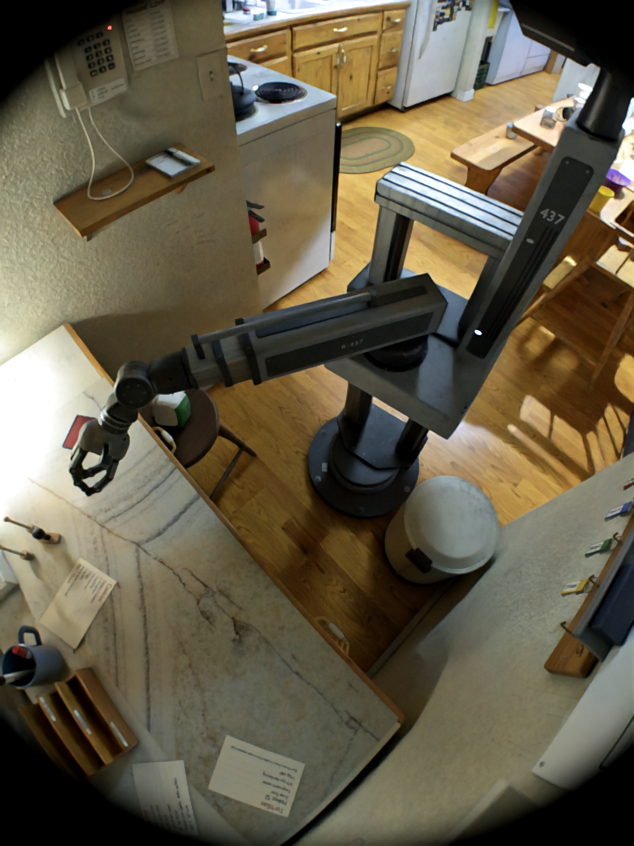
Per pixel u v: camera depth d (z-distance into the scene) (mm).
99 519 827
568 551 720
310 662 717
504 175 2899
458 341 905
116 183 906
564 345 2081
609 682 336
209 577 784
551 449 1775
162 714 658
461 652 786
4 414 941
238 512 1584
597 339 2117
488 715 501
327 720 669
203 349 706
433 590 1468
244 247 1454
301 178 1645
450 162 2942
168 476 883
